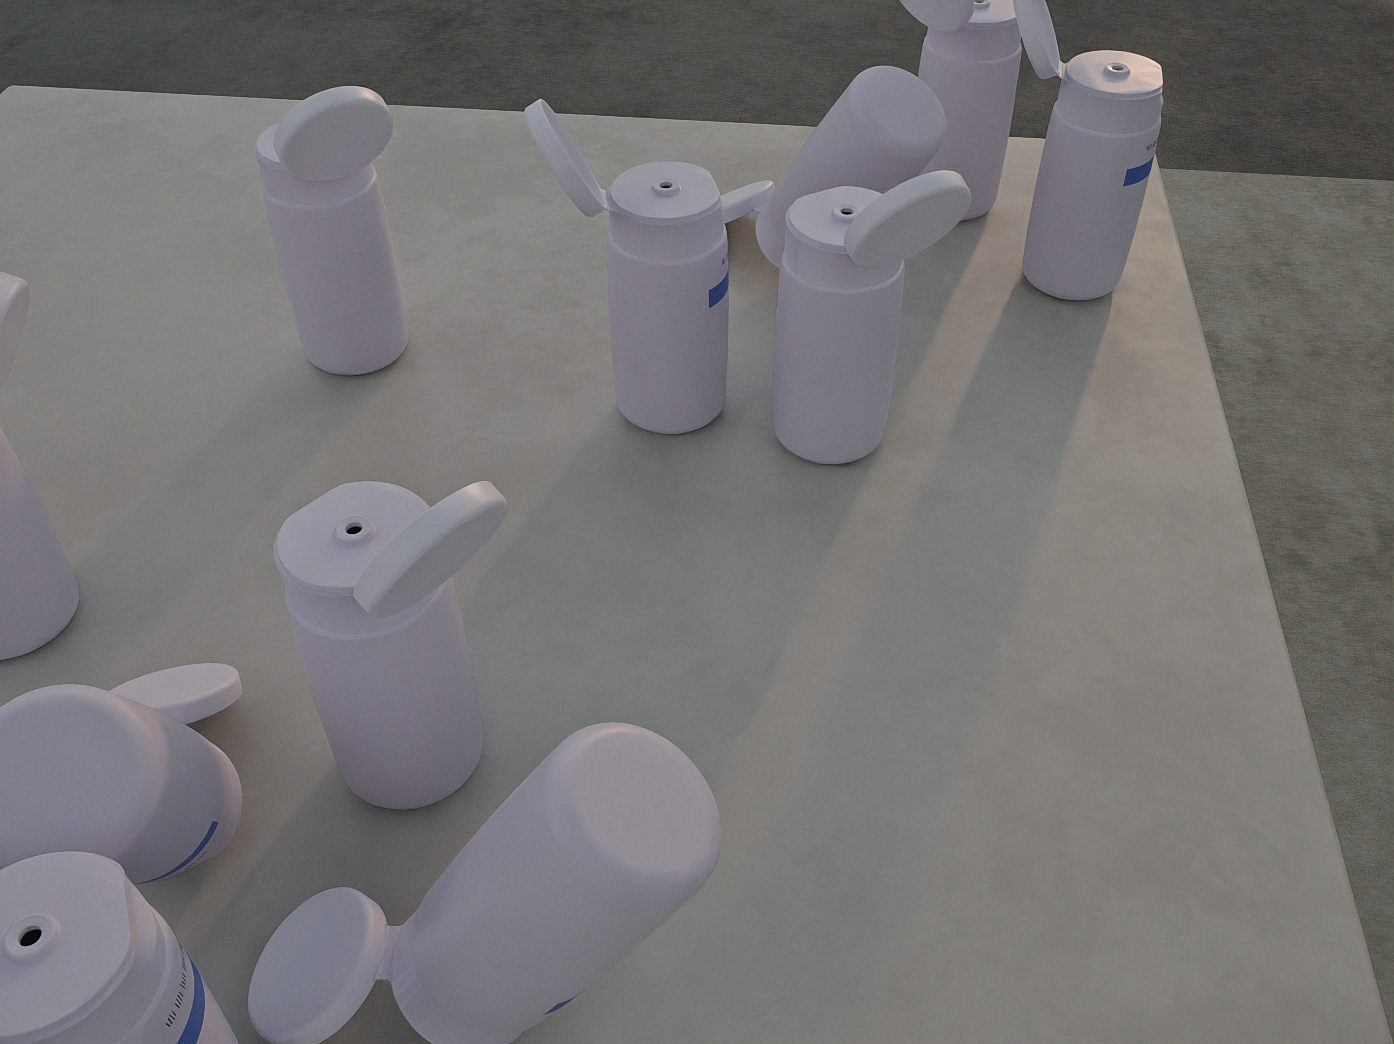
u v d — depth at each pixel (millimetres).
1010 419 622
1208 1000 414
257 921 436
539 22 2767
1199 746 485
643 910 327
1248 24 2737
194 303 696
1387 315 1983
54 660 518
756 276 711
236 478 595
